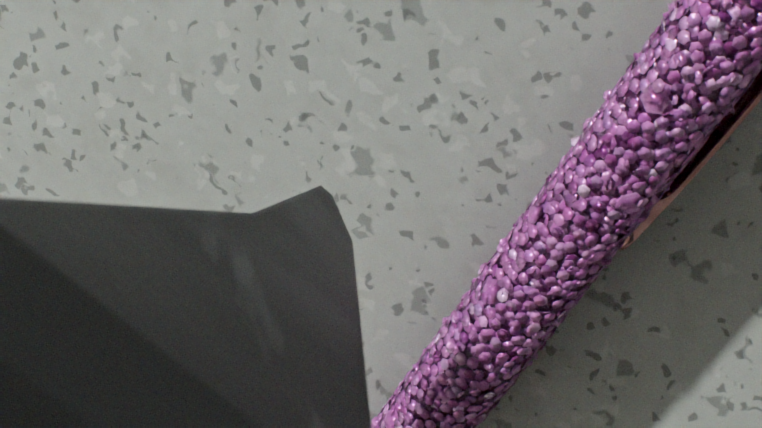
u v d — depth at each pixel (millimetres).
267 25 144
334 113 146
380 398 163
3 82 158
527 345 142
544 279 136
